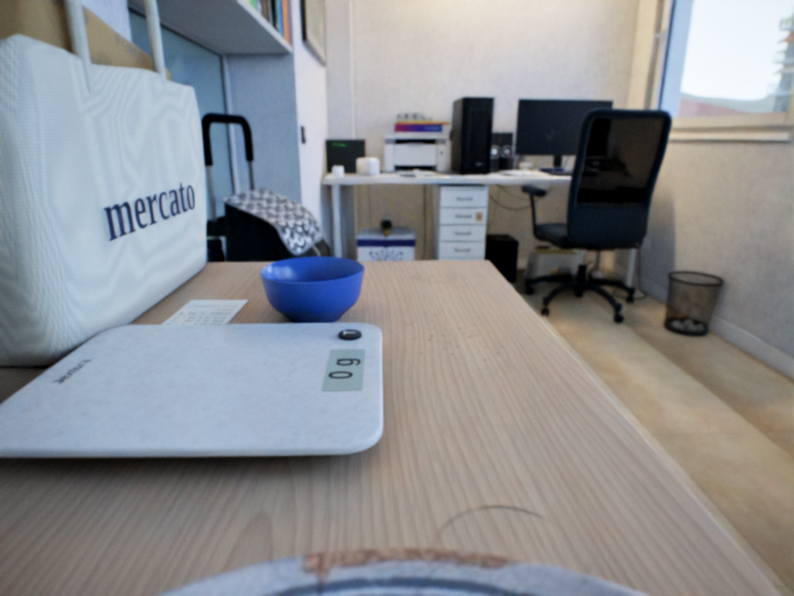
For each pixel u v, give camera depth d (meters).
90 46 0.390
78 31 0.352
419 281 0.575
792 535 1.228
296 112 2.121
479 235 2.998
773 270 2.167
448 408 0.305
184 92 0.545
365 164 2.917
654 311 2.870
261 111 2.115
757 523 1.271
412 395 0.321
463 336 0.416
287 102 2.107
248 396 0.283
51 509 0.219
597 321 2.713
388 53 3.313
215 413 0.265
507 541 0.204
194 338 0.365
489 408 0.305
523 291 3.242
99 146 0.372
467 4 3.230
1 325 0.339
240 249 1.450
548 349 0.391
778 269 2.138
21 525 0.209
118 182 0.397
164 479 0.240
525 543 0.203
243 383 0.298
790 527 1.254
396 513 0.219
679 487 0.234
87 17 0.384
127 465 0.250
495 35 3.298
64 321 0.347
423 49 3.312
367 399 0.280
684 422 1.740
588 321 2.713
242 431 0.249
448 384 0.335
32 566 0.189
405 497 0.229
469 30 3.282
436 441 0.272
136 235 0.437
